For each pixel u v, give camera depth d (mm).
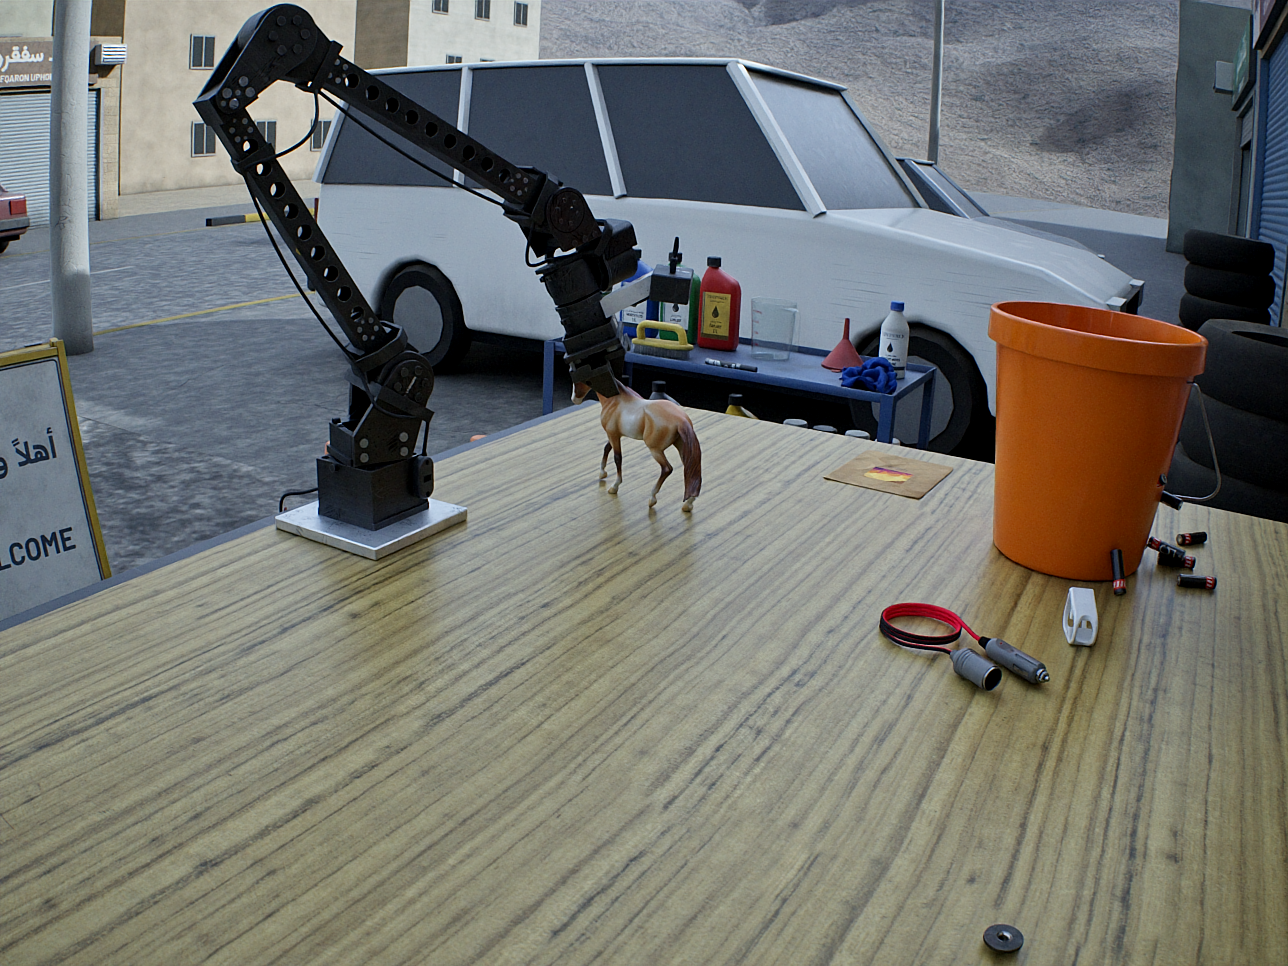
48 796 632
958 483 1434
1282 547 1226
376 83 1028
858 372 2480
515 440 1536
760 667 901
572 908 591
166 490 3986
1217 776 720
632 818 684
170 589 978
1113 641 958
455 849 639
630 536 1188
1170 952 534
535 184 1182
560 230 1201
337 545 1106
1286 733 775
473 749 755
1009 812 691
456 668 873
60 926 513
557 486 1345
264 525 1169
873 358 2483
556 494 1315
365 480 1112
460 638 927
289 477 4219
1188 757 749
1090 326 1221
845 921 585
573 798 703
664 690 856
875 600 1044
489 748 758
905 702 846
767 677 884
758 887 616
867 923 582
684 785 724
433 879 608
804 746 779
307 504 1244
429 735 769
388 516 1143
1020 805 699
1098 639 963
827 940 568
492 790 706
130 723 738
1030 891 605
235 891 573
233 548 1090
